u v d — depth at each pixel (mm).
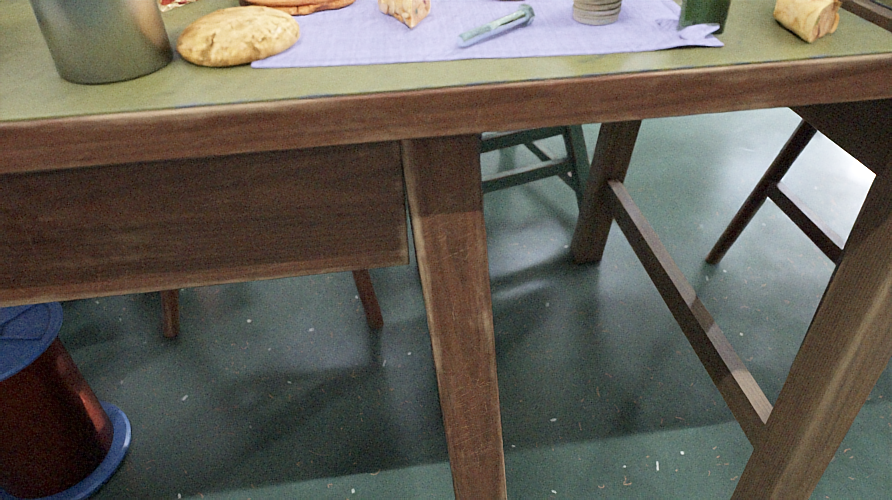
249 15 440
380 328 1251
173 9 520
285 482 988
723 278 1348
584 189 1464
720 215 1530
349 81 397
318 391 1129
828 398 668
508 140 1349
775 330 1225
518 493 966
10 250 458
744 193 1603
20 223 446
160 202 452
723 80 411
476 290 521
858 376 654
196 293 1344
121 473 1007
